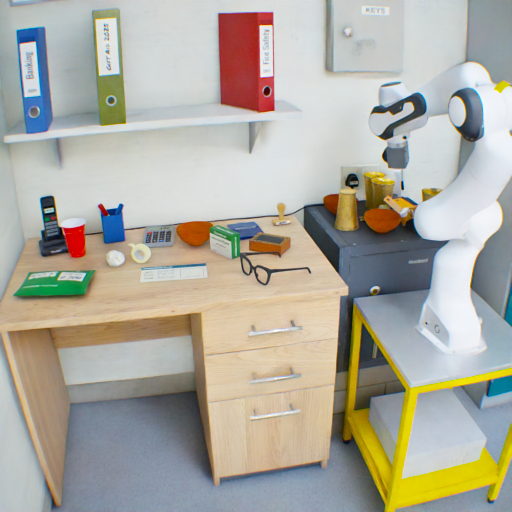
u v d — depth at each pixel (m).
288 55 1.819
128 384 2.192
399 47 1.809
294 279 1.561
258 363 1.589
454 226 1.358
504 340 1.482
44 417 1.672
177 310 1.435
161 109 1.760
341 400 1.943
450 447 1.574
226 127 1.876
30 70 1.432
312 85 1.877
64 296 1.483
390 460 1.660
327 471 1.837
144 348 2.150
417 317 1.617
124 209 1.915
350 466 1.854
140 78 1.751
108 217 1.779
